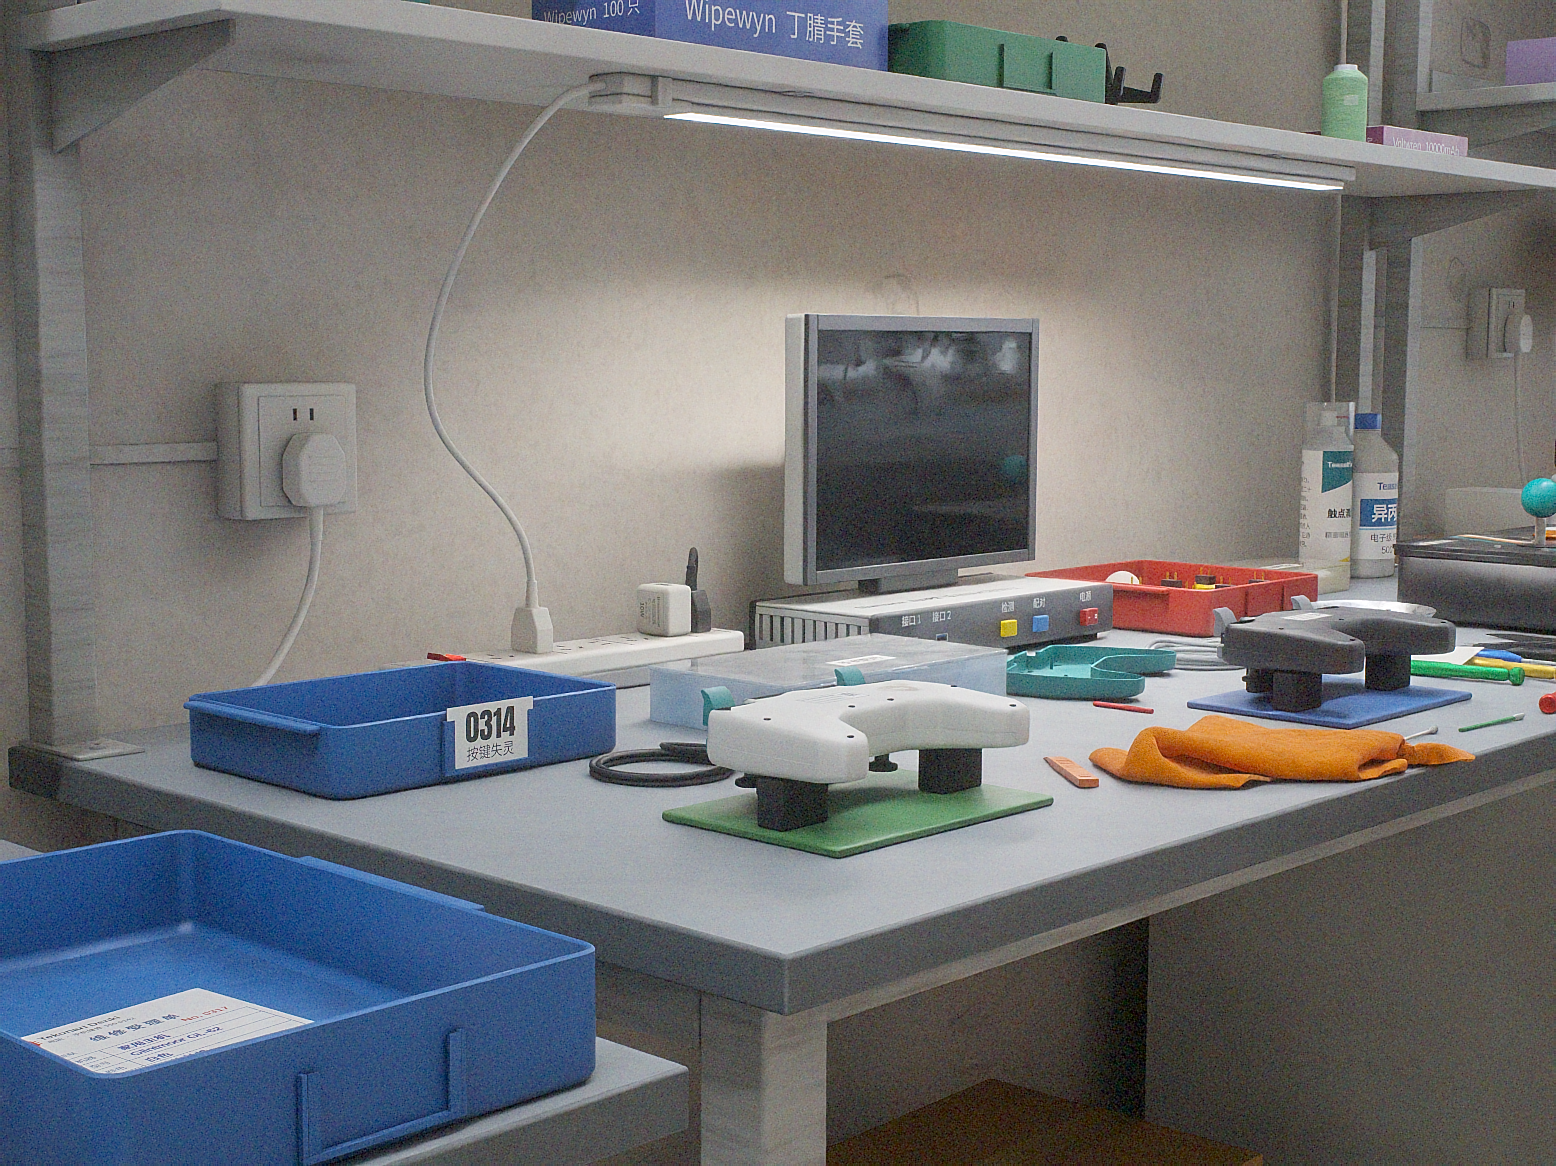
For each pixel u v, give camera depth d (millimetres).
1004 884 951
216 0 1067
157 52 1142
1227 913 1987
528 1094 756
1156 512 2162
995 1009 2032
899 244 1842
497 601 1552
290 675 1429
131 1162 643
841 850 997
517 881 953
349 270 1437
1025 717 1103
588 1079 784
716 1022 911
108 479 1321
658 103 1308
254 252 1383
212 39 1105
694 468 1686
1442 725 1360
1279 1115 1966
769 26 1418
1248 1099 1987
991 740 1097
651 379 1645
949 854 1007
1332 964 1916
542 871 972
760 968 847
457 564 1523
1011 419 1768
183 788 1152
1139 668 1555
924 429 1688
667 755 1232
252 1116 673
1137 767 1165
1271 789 1159
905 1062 1939
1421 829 1846
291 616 1425
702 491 1694
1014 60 1561
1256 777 1164
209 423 1369
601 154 1590
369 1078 705
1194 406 2197
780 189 1731
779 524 1761
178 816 1143
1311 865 1922
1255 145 1769
